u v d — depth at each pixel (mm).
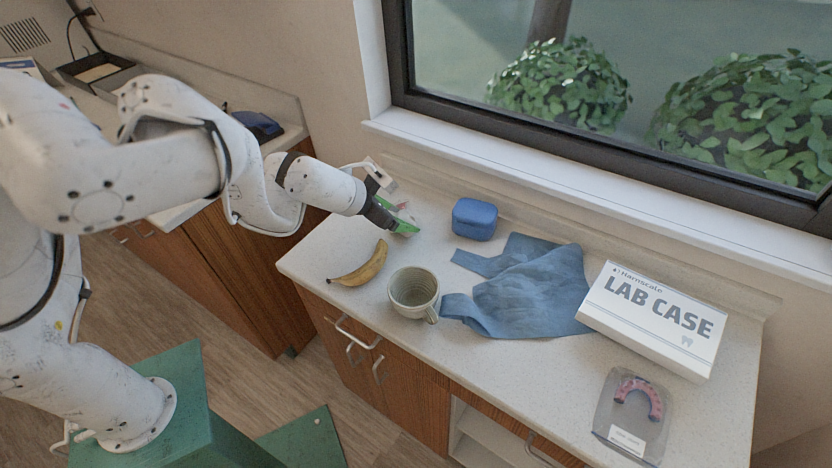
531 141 868
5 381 439
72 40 1572
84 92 1428
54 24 1510
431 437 1164
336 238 902
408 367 853
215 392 1555
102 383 547
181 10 1166
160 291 1914
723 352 670
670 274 758
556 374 660
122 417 592
